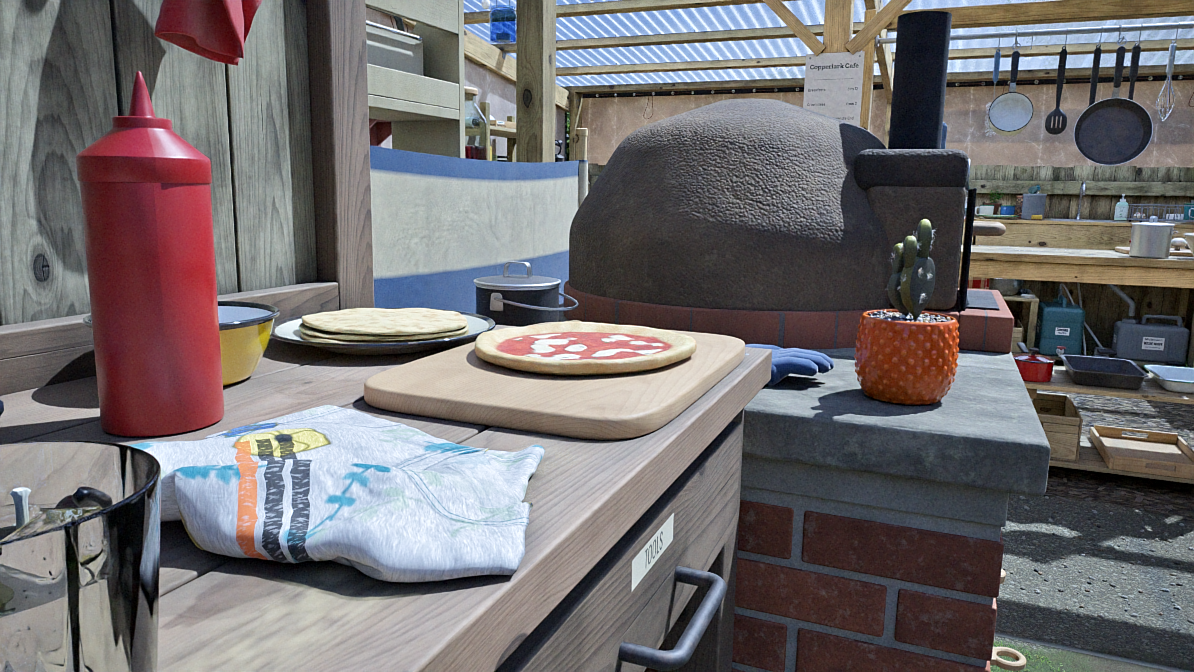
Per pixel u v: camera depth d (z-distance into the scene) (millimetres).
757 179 1327
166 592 346
